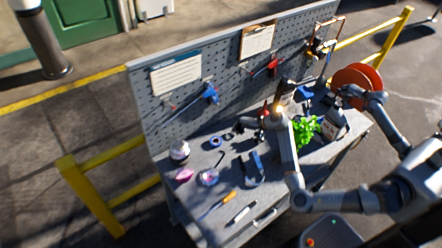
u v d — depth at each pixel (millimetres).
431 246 1997
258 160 1320
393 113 2951
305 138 1168
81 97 2598
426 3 5316
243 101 1472
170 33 3481
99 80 2782
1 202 1855
